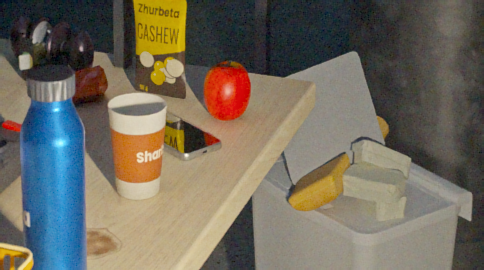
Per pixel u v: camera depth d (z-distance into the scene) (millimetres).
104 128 2013
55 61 2188
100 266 1642
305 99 2141
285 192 2886
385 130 3068
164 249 1683
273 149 1991
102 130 2006
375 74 3885
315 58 5561
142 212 1771
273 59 5544
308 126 2926
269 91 2153
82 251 1529
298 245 2887
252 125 2031
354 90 2945
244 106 2038
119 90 2148
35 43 2197
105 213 1767
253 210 3015
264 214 2980
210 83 2022
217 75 2018
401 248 2791
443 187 2885
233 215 1834
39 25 2204
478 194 3874
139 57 2123
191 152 1917
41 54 2174
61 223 1500
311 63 5509
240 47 5664
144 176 1791
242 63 5498
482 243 3909
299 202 2787
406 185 2935
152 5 2098
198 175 1874
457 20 3734
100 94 2098
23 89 2145
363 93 2940
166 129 1983
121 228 1731
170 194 1820
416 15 3759
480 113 3809
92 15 5999
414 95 3817
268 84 2180
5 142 1844
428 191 2909
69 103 1491
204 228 1735
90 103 2098
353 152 2893
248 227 4224
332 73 2966
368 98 2935
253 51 5624
